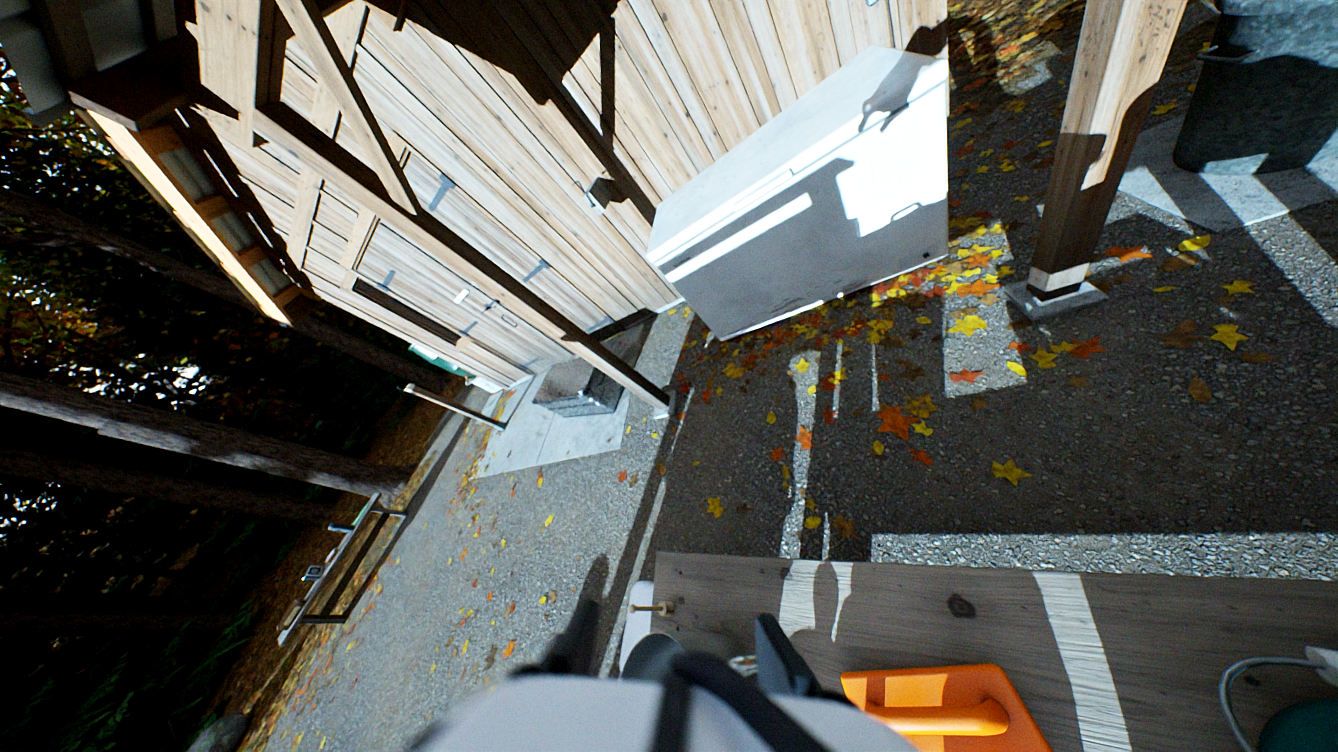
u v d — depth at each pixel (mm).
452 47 1409
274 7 645
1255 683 221
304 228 2321
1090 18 562
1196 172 958
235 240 2389
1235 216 851
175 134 1843
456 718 56
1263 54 726
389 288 2820
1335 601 218
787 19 1250
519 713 56
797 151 1085
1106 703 253
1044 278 959
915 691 296
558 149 1735
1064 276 926
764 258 1412
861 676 323
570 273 2465
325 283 2840
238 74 715
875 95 966
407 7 1324
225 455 3682
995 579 327
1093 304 946
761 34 1292
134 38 706
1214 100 840
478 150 1779
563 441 2534
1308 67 694
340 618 3266
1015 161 1394
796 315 1707
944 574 352
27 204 4154
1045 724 265
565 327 1412
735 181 1287
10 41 523
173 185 1826
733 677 56
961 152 1622
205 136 1848
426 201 2073
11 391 2804
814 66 1356
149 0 675
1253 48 733
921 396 1112
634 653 380
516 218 2113
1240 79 778
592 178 1848
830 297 1557
